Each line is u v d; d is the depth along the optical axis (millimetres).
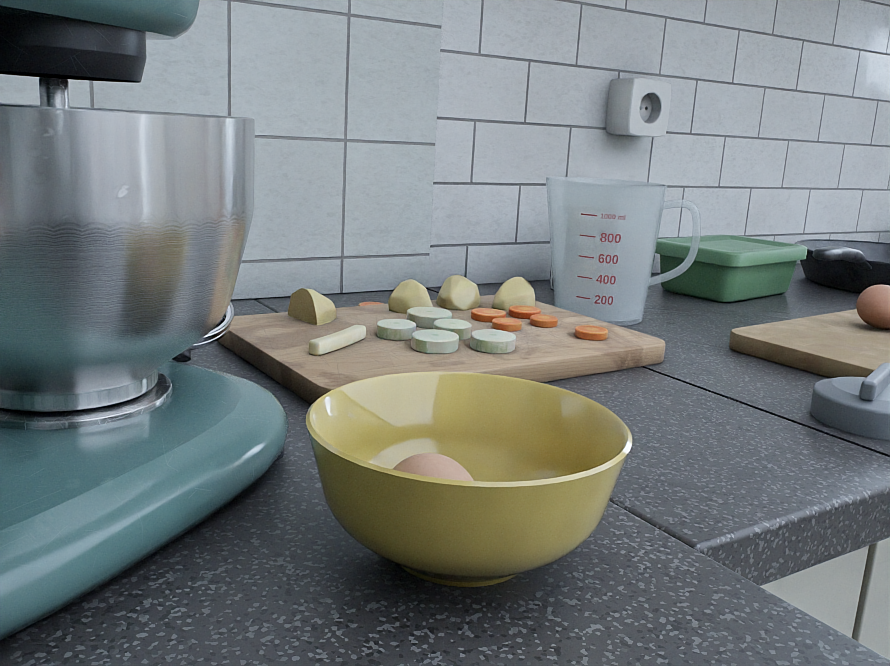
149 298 393
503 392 445
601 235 849
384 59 928
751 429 586
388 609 345
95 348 389
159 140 372
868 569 574
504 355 672
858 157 1438
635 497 465
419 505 318
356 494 333
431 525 321
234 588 353
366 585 361
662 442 551
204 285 419
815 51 1315
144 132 366
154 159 372
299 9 865
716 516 447
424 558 330
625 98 1085
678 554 404
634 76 1128
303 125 895
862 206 1476
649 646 330
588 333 736
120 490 361
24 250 355
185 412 452
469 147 1014
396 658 313
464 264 1049
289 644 318
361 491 330
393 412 436
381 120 943
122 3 388
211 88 836
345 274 962
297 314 753
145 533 354
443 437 446
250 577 362
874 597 582
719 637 338
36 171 348
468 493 312
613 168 1145
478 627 336
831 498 479
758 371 737
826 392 609
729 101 1237
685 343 823
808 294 1135
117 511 348
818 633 345
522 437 440
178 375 514
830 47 1332
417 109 964
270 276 914
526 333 749
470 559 327
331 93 904
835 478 508
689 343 824
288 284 927
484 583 365
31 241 354
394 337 697
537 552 332
